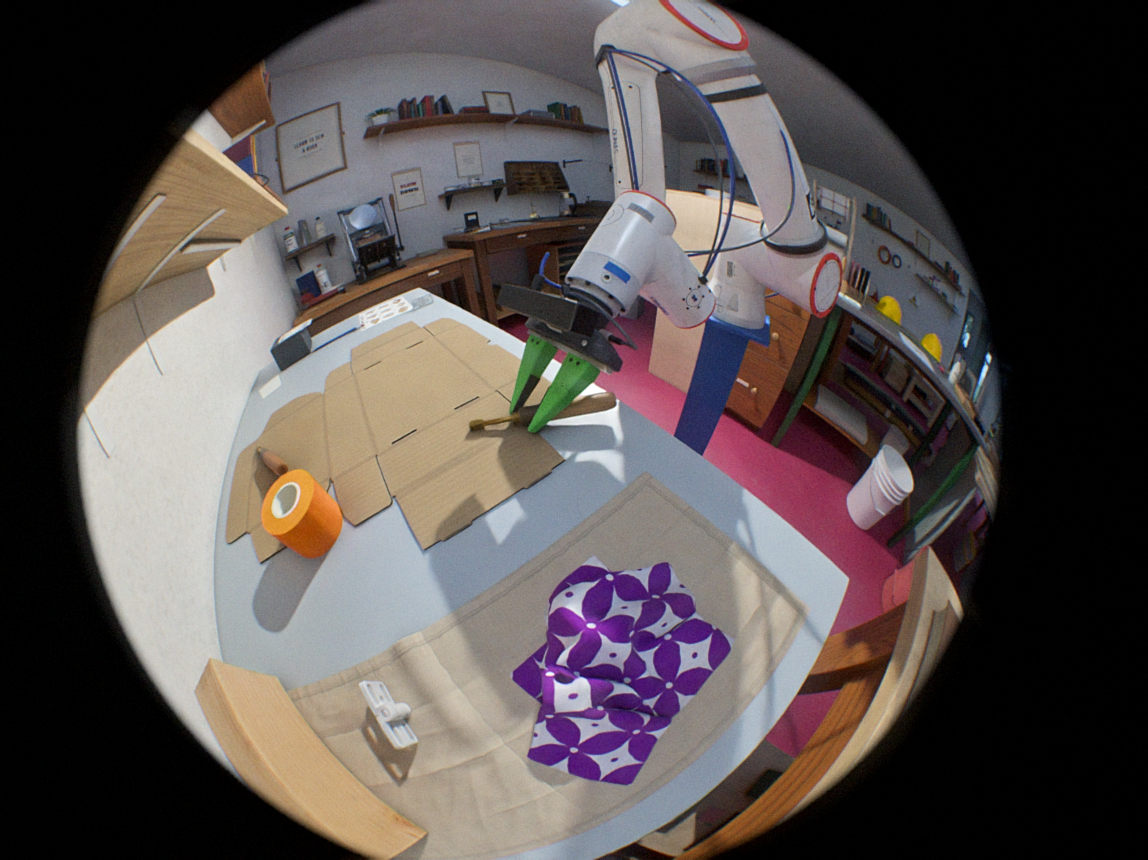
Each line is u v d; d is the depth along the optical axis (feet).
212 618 0.422
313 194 3.507
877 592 1.618
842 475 3.298
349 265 5.210
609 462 0.966
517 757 0.350
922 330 2.950
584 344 0.875
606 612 0.546
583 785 0.275
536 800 0.243
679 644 0.508
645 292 1.067
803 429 4.213
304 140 2.323
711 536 0.725
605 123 6.006
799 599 0.507
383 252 4.458
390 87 2.477
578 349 0.899
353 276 5.439
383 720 0.340
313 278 4.533
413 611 0.642
